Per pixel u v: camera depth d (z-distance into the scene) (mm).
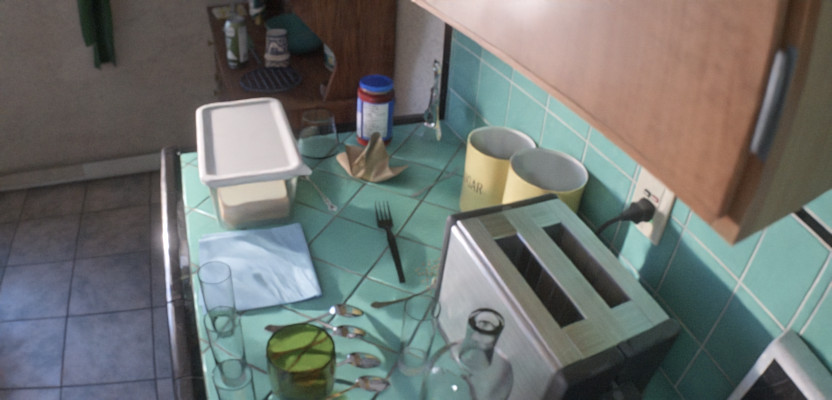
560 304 535
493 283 528
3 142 2482
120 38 2411
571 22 317
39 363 1652
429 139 1141
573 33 317
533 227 595
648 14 247
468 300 585
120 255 2192
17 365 1629
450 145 1131
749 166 201
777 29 165
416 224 905
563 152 799
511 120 942
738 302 458
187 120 2704
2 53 2270
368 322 719
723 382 469
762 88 180
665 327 441
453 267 618
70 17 2293
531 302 493
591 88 308
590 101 311
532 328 469
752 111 187
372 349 677
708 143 218
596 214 731
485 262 555
